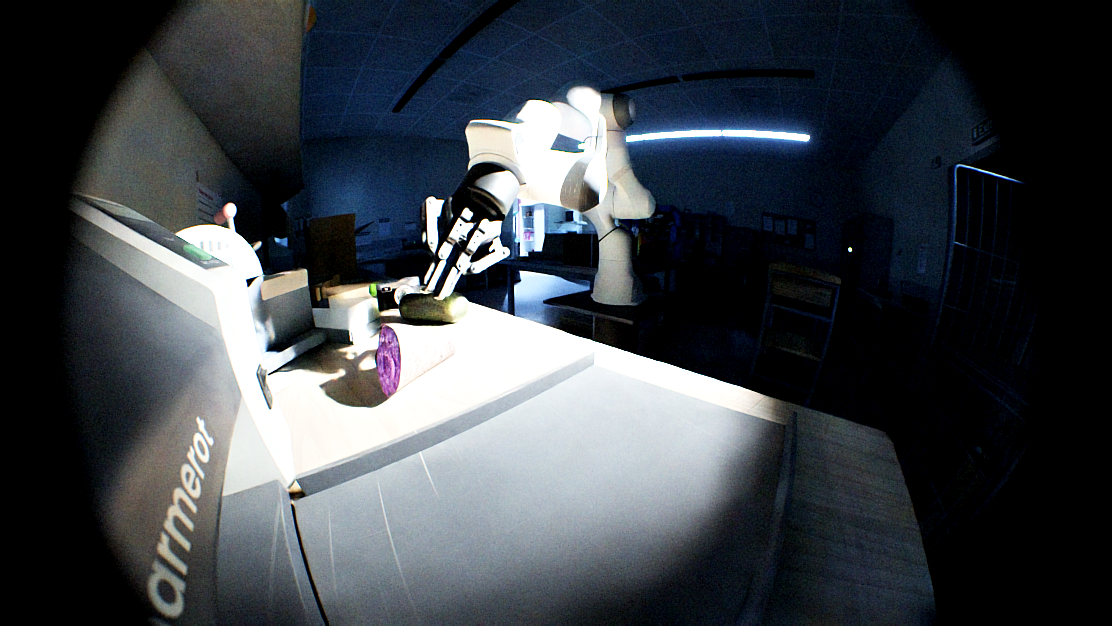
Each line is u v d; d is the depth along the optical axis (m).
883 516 0.067
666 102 2.905
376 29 1.153
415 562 0.101
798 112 1.923
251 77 0.215
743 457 0.168
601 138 0.446
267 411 0.116
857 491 0.098
